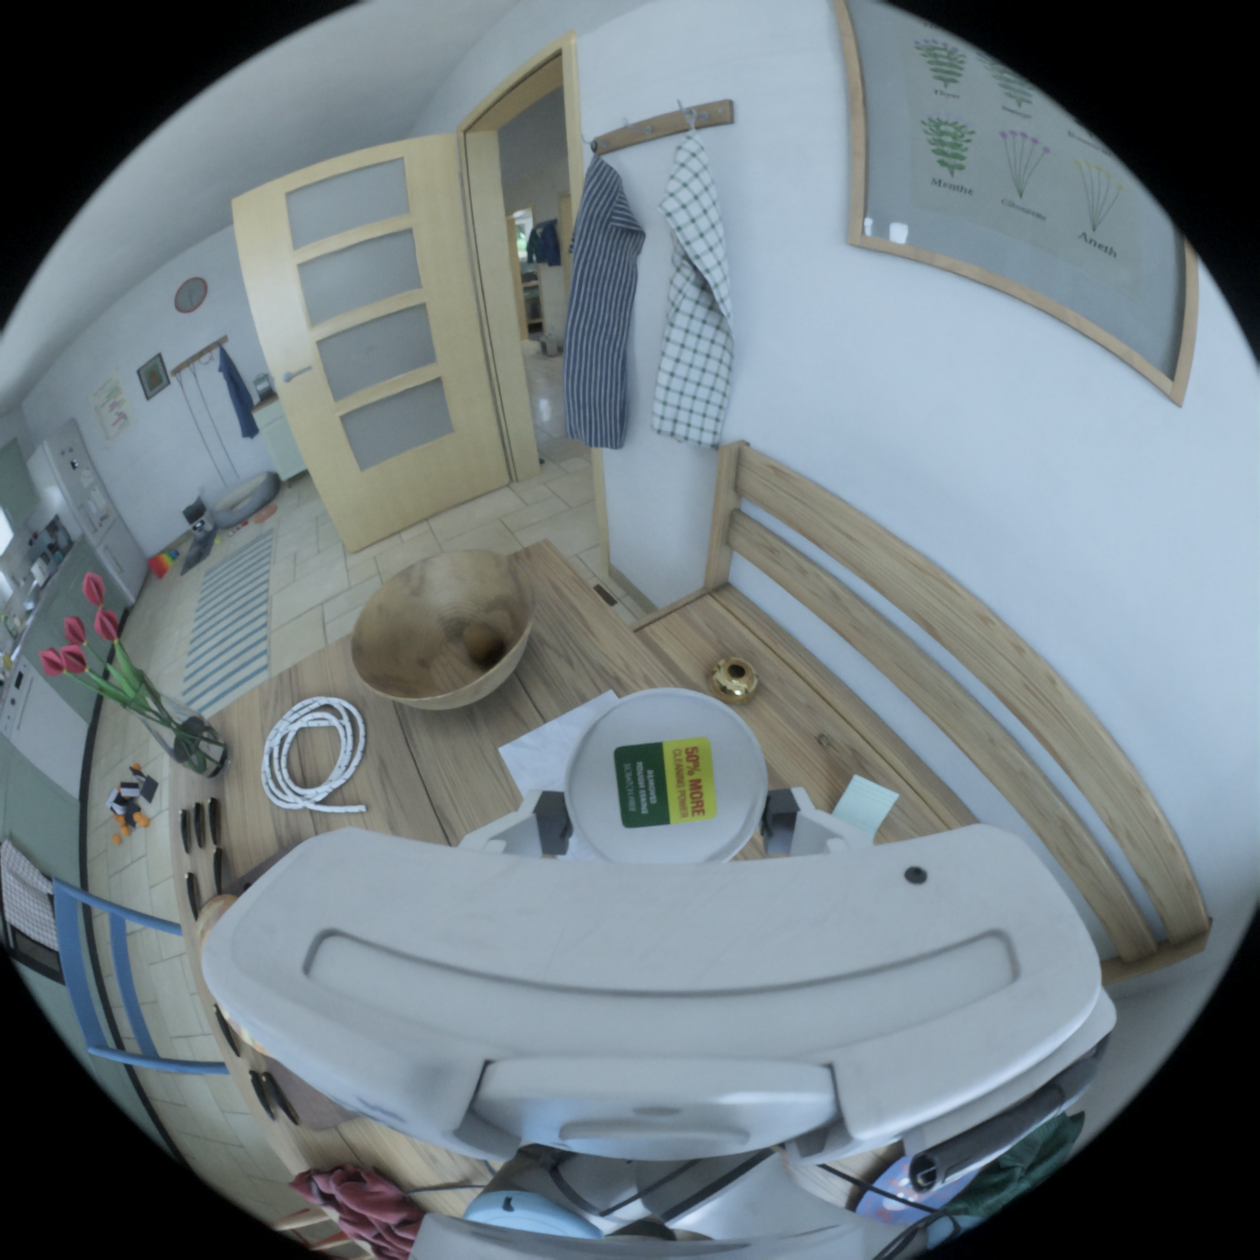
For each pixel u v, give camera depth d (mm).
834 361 562
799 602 940
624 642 629
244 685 1498
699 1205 70
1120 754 312
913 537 608
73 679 1089
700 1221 59
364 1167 128
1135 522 246
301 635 1689
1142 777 287
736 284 615
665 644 994
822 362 582
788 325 589
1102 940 315
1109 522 286
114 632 269
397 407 1710
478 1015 52
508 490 2338
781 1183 79
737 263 580
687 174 421
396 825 455
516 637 590
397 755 518
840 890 76
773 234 482
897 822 684
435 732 541
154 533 2265
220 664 1584
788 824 123
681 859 131
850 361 537
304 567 2030
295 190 651
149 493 2041
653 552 1423
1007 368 327
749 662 910
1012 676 484
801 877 82
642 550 1483
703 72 254
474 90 571
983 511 471
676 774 135
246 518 2555
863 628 744
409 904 76
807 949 62
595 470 1460
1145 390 152
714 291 586
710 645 987
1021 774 503
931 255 302
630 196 632
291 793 458
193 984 606
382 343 1450
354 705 569
